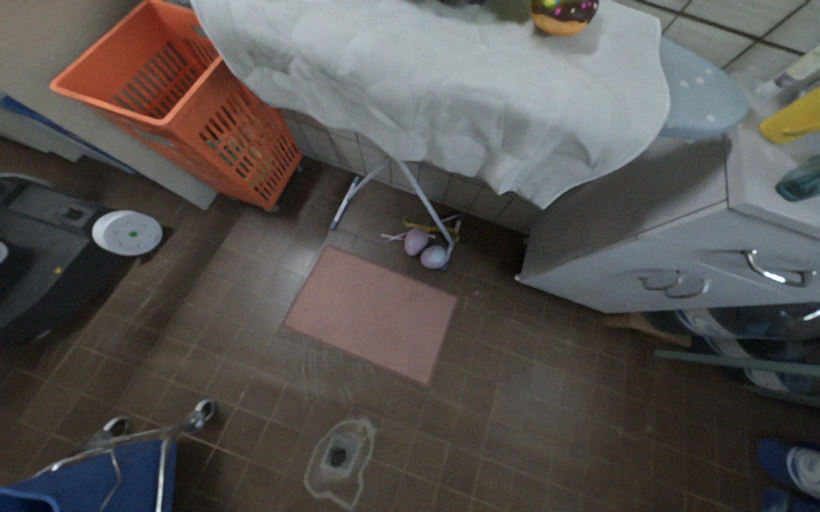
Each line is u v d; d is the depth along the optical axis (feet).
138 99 2.376
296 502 2.790
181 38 2.513
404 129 1.255
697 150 1.542
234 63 1.258
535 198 1.548
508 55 1.087
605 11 1.240
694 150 1.562
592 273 2.465
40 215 2.889
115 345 3.108
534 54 1.103
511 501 2.958
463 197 3.697
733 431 3.403
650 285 2.286
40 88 1.976
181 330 3.216
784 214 1.171
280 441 2.947
